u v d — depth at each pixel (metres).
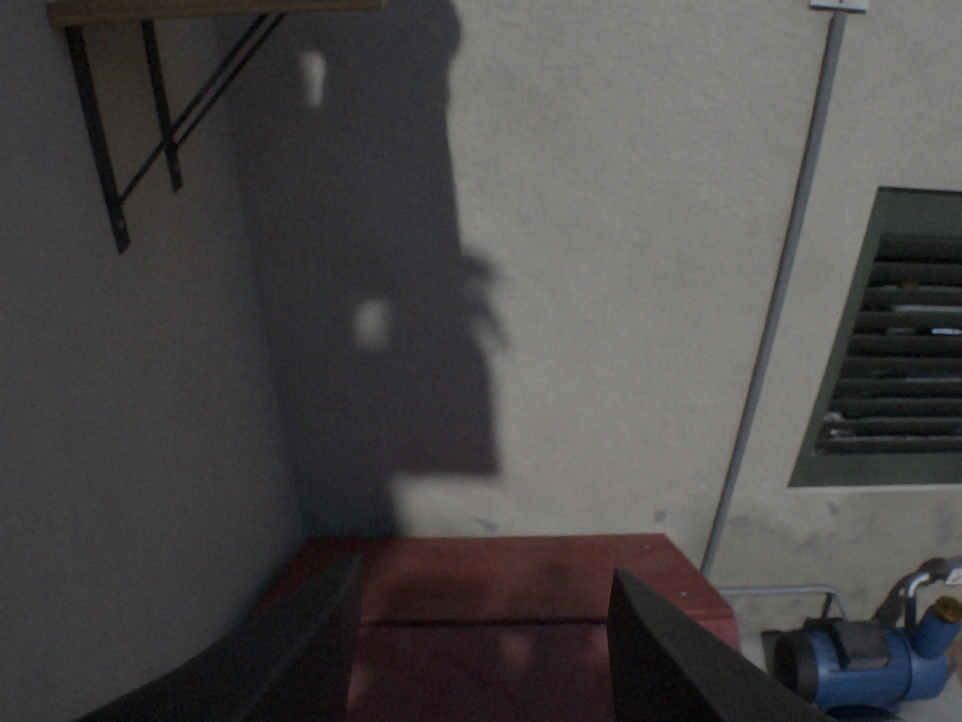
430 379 1.117
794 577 1.370
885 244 0.986
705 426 1.161
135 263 0.668
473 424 1.164
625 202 0.953
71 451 0.560
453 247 0.994
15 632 0.475
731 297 1.029
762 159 0.915
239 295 0.962
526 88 0.873
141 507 0.683
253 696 0.065
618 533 1.300
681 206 0.954
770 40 0.832
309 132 0.906
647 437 1.175
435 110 0.890
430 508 1.271
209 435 0.861
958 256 1.003
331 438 1.186
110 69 0.601
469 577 1.034
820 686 1.249
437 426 1.168
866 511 1.269
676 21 0.824
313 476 1.234
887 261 1.235
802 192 0.920
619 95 0.875
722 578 1.370
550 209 0.961
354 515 1.284
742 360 1.089
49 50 0.507
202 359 0.838
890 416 1.210
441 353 1.090
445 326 1.064
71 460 0.560
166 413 0.741
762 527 1.291
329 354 1.094
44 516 0.520
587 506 1.263
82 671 0.562
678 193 0.944
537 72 0.862
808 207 0.950
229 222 0.917
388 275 1.019
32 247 0.503
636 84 0.867
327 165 0.930
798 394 1.123
